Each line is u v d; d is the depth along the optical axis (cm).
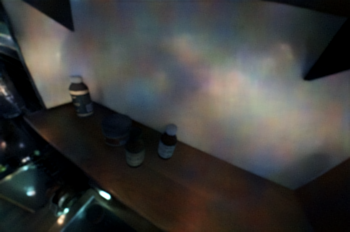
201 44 20.5
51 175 76.6
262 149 24.7
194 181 23.6
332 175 18.5
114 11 24.4
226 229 16.8
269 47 16.5
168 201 19.2
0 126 100.3
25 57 59.4
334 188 17.4
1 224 86.0
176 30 21.1
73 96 29.2
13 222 89.7
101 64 34.1
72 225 52.7
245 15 15.9
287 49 15.5
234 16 16.6
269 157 24.8
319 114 17.1
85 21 29.0
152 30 23.0
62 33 35.4
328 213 16.7
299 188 23.8
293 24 13.9
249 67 18.9
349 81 13.5
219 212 19.0
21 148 91.1
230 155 29.3
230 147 28.2
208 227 16.7
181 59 23.4
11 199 76.6
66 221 53.7
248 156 27.1
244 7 15.5
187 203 19.5
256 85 19.7
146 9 21.5
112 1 23.4
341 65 10.8
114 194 18.5
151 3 20.6
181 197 20.2
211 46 20.0
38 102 82.4
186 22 19.8
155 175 23.2
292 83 17.1
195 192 21.5
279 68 17.1
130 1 21.9
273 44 16.1
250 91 20.6
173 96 28.5
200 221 17.3
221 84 22.3
